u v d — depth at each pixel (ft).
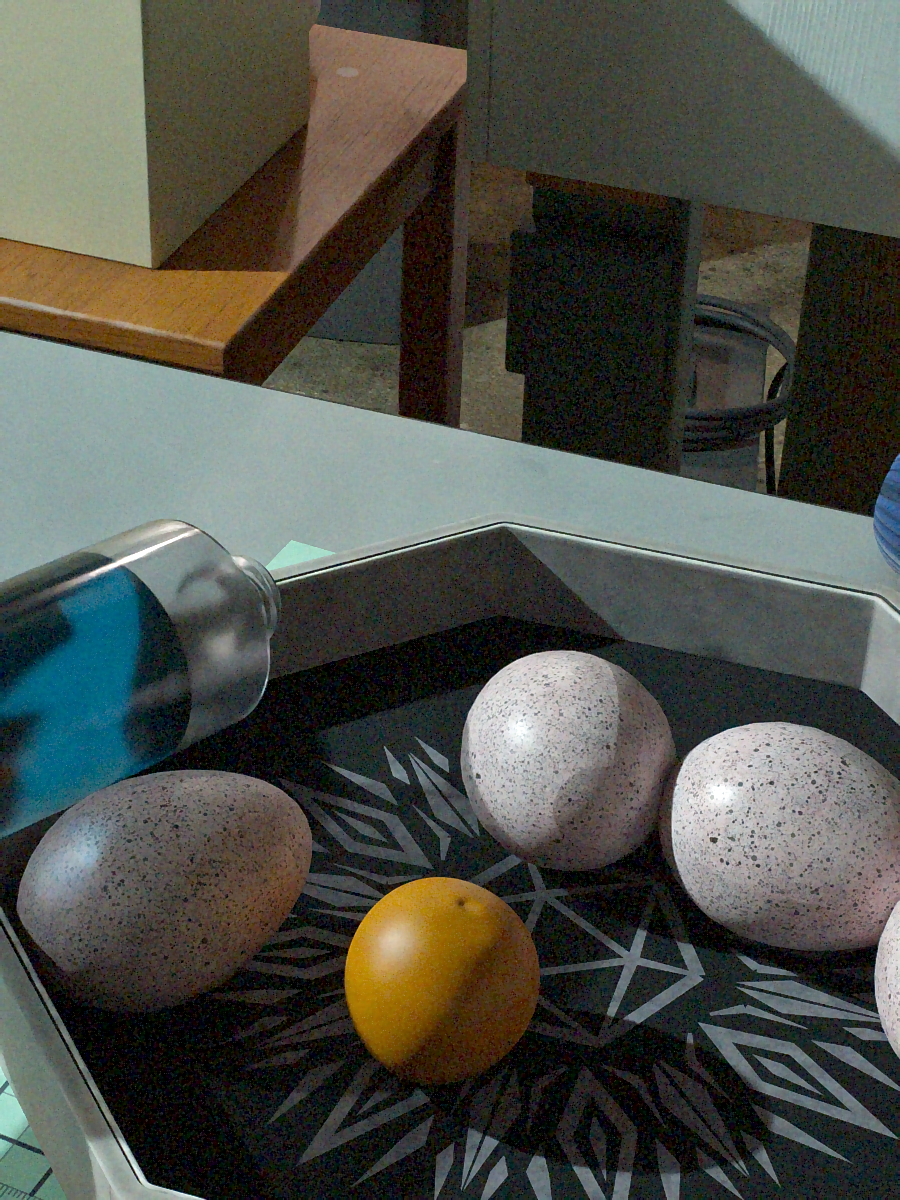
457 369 4.551
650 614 2.504
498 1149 1.950
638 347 4.325
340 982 2.102
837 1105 2.001
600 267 4.259
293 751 2.363
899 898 2.046
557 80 3.764
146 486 2.806
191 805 1.997
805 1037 2.065
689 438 5.799
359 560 2.437
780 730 2.107
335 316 8.191
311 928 2.156
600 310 4.309
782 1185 1.929
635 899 2.201
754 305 6.444
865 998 2.105
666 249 4.240
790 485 4.736
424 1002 1.900
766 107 3.668
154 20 3.339
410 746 2.375
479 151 3.884
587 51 3.719
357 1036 2.049
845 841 2.036
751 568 2.442
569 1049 2.044
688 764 2.122
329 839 2.257
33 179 3.521
